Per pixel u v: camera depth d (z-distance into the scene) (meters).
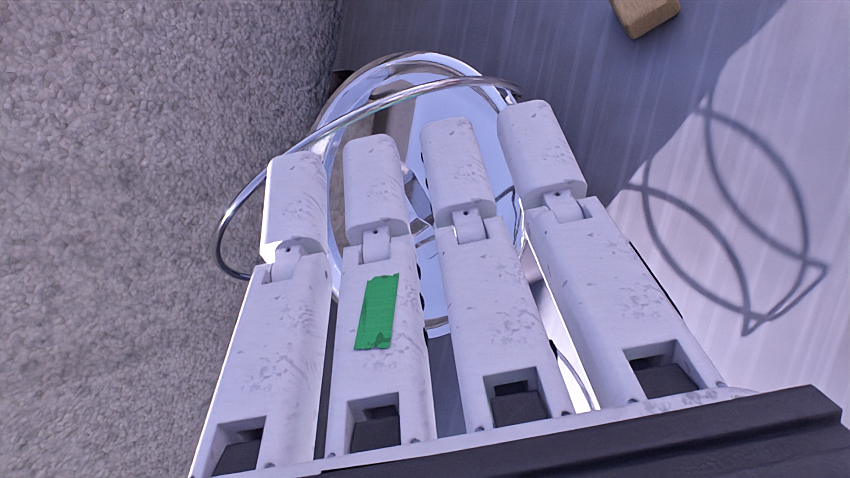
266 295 0.088
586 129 0.248
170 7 0.277
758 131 0.205
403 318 0.077
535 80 0.262
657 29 0.226
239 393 0.071
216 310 0.360
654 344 0.064
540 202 0.101
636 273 0.074
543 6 0.257
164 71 0.284
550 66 0.257
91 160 0.263
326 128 0.130
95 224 0.273
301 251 0.101
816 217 0.195
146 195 0.294
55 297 0.265
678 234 0.226
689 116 0.220
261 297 0.088
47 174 0.247
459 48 0.288
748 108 0.207
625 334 0.066
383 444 0.062
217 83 0.314
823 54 0.191
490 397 0.069
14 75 0.225
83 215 0.267
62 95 0.244
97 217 0.273
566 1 0.250
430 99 0.206
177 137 0.301
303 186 0.108
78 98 0.250
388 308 0.079
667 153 0.226
